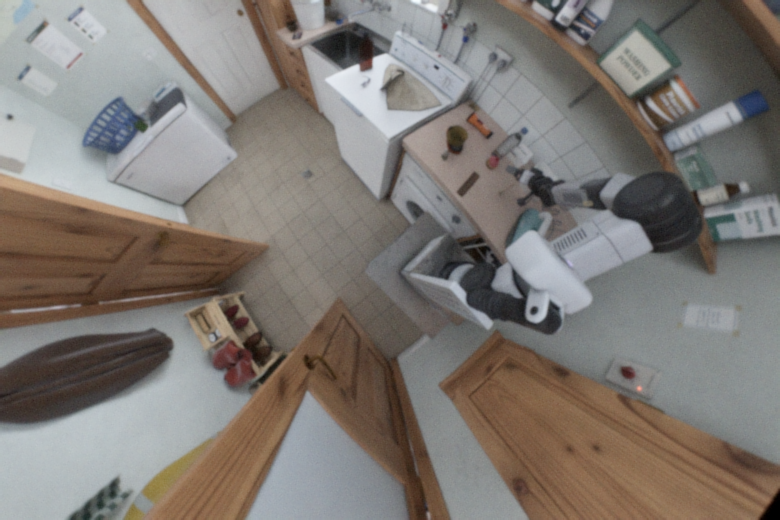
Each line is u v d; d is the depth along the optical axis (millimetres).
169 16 698
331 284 1553
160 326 797
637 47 183
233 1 907
